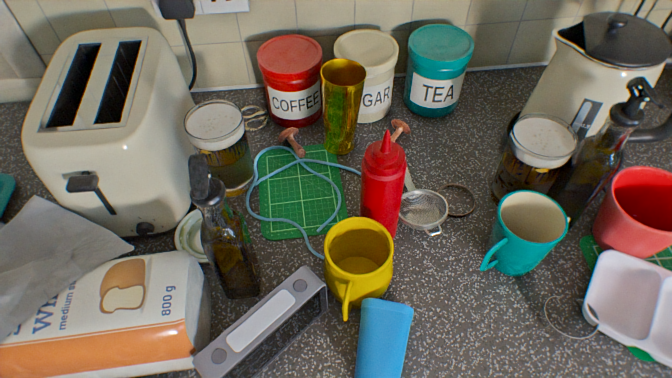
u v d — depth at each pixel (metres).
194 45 0.806
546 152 0.593
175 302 0.483
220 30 0.787
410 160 0.762
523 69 0.899
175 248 0.668
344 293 0.529
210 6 0.714
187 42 0.744
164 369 0.528
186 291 0.499
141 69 0.618
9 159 0.783
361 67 0.690
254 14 0.769
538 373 0.550
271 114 0.814
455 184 0.719
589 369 0.552
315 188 0.726
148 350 0.481
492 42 0.856
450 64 0.726
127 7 0.741
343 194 0.718
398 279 0.629
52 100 0.583
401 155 0.544
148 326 0.471
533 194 0.595
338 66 0.704
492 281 0.625
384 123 0.817
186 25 0.774
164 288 0.493
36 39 0.772
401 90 0.870
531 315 0.594
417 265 0.642
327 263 0.554
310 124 0.815
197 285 0.547
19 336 0.468
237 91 0.879
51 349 0.467
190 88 0.815
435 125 0.811
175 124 0.649
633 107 0.505
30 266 0.520
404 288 0.621
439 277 0.630
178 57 0.822
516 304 0.604
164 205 0.631
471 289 0.618
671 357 0.554
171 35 0.787
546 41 0.866
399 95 0.862
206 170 0.436
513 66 0.902
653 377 0.546
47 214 0.600
